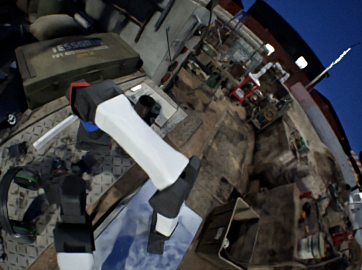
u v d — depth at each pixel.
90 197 0.446
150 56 0.935
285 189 1.613
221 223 1.362
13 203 0.251
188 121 2.391
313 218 1.283
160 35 0.823
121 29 0.915
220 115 3.126
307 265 0.776
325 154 3.880
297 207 1.297
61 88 0.519
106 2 0.830
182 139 2.098
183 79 3.091
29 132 0.397
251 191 2.252
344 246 1.921
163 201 0.245
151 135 0.250
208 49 2.165
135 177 1.434
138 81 0.930
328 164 3.633
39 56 0.416
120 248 0.424
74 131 0.531
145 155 0.235
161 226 0.399
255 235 1.355
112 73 0.759
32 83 0.360
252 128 3.825
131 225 0.500
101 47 0.678
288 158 2.205
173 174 0.232
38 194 0.331
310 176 2.085
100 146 0.389
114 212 1.016
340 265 0.715
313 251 0.756
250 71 3.992
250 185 2.414
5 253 0.139
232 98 4.140
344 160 4.147
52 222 0.317
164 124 0.850
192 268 1.160
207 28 0.867
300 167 2.147
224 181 2.113
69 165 0.455
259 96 4.234
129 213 0.524
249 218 1.609
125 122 0.237
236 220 1.730
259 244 1.306
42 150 0.409
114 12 0.857
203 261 1.261
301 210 1.333
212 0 0.707
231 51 3.935
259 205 1.791
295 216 1.186
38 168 0.371
